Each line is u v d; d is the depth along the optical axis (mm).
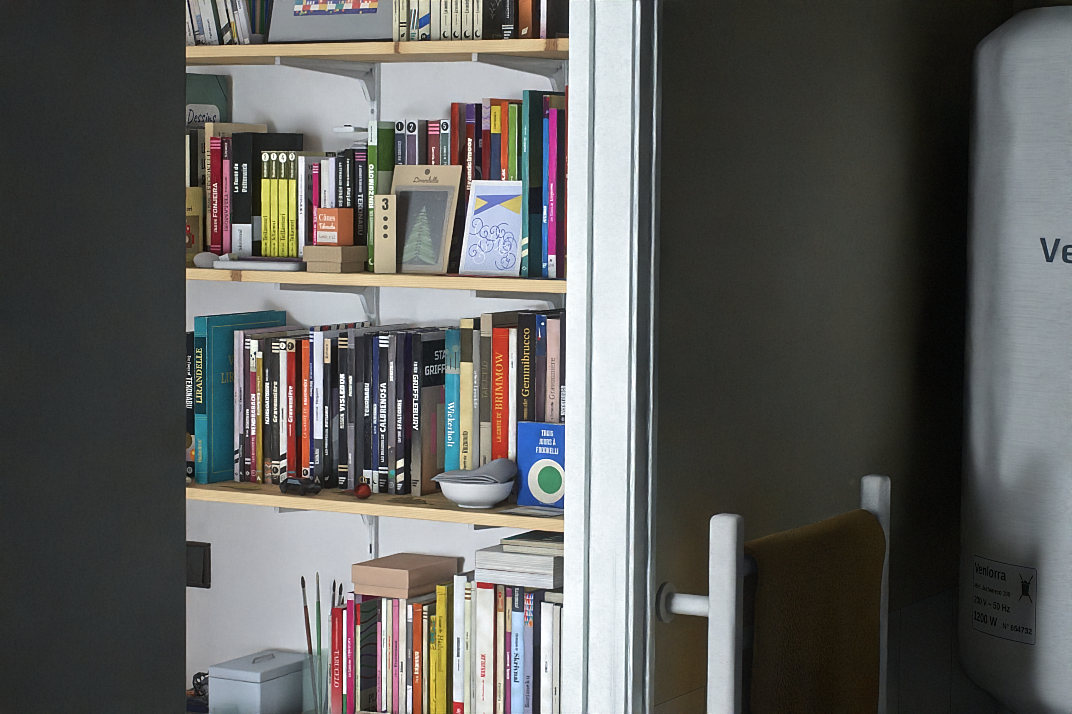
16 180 1591
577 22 2611
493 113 3831
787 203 2956
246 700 4127
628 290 2612
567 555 2653
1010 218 3127
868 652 2966
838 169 3086
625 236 2610
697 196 2744
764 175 2896
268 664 4178
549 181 3727
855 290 3151
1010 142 3123
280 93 4258
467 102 4080
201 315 4366
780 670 2766
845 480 3149
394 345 3945
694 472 2767
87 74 1678
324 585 4272
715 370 2803
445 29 3815
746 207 2857
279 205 4010
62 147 1648
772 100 2906
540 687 3817
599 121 2618
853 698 2939
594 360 2637
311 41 3960
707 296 2777
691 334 2746
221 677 4149
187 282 4376
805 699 2811
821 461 3079
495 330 3878
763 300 2908
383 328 4057
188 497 4027
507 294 3847
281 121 4260
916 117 3309
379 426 3971
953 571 3508
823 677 2854
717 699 2667
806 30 2983
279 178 4007
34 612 1630
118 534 1741
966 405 3258
